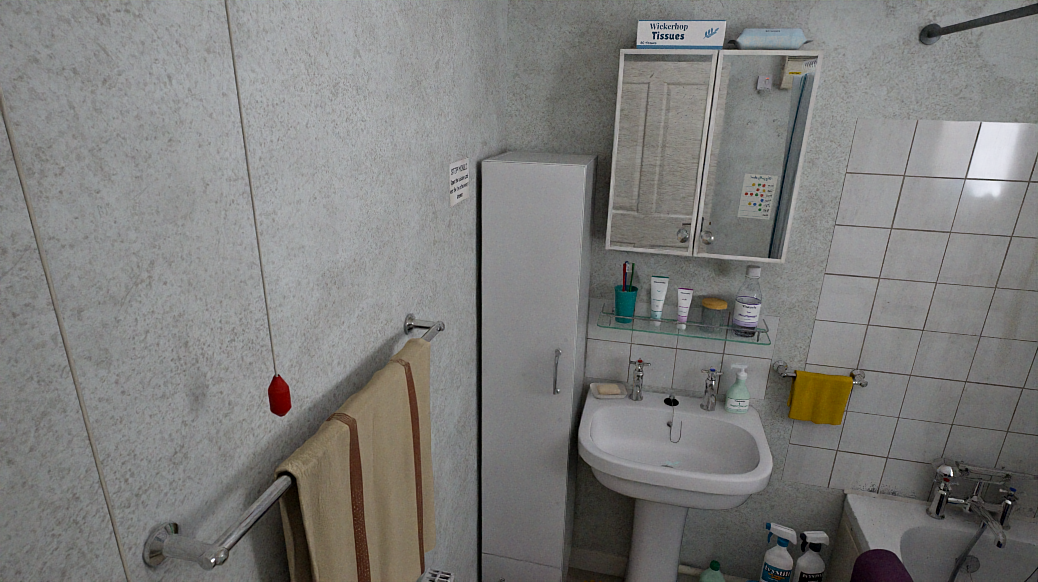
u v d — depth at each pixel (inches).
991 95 57.88
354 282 37.24
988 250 62.33
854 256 65.68
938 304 65.24
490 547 75.69
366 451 33.63
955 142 59.85
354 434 32.09
